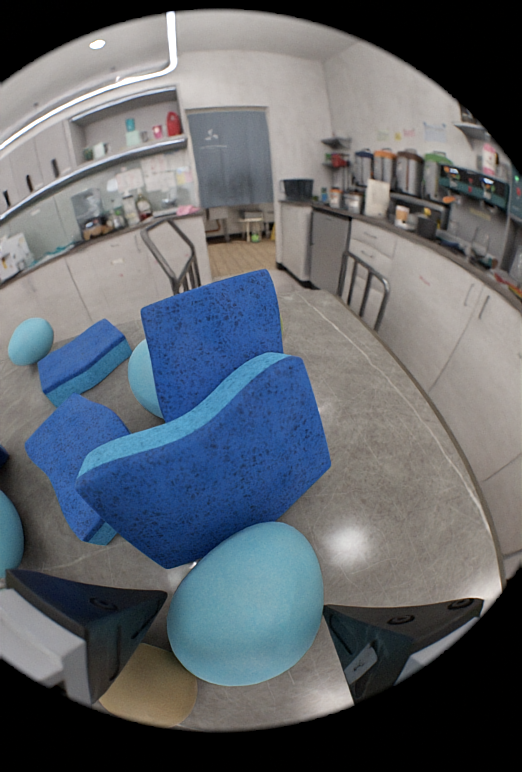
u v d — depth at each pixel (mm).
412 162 681
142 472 68
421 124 438
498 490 338
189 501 76
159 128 1143
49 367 189
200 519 78
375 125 829
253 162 1741
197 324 94
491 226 383
